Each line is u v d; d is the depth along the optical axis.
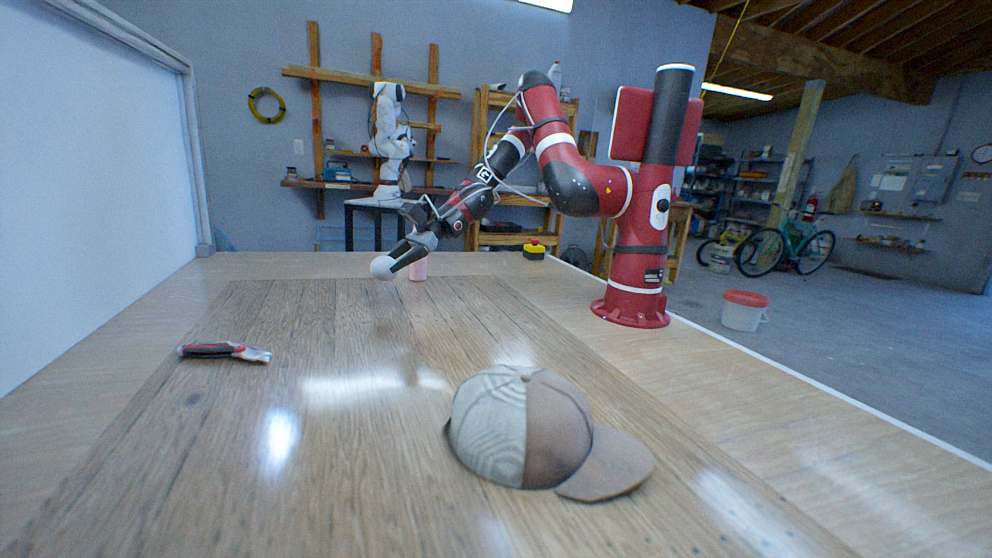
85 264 0.730
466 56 3.312
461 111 3.429
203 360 0.678
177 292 0.975
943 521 0.464
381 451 0.501
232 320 0.842
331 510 0.413
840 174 6.574
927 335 3.426
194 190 1.266
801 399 0.711
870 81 5.035
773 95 6.561
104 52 0.811
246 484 0.436
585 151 3.927
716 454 0.546
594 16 3.582
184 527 0.382
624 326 0.990
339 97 3.085
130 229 0.891
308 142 3.103
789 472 0.524
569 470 0.467
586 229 4.224
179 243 1.160
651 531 0.418
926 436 0.635
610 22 3.649
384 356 0.741
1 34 0.561
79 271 0.713
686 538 0.414
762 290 4.487
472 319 0.953
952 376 2.652
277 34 2.839
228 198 3.030
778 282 4.936
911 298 4.674
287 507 0.412
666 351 0.865
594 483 0.455
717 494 0.476
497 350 0.803
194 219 1.286
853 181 6.367
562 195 0.959
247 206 3.089
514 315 1.001
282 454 0.483
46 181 0.639
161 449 0.475
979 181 5.151
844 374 2.552
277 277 1.151
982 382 2.599
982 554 0.424
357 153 3.110
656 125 0.922
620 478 0.461
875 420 0.663
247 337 0.772
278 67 2.897
